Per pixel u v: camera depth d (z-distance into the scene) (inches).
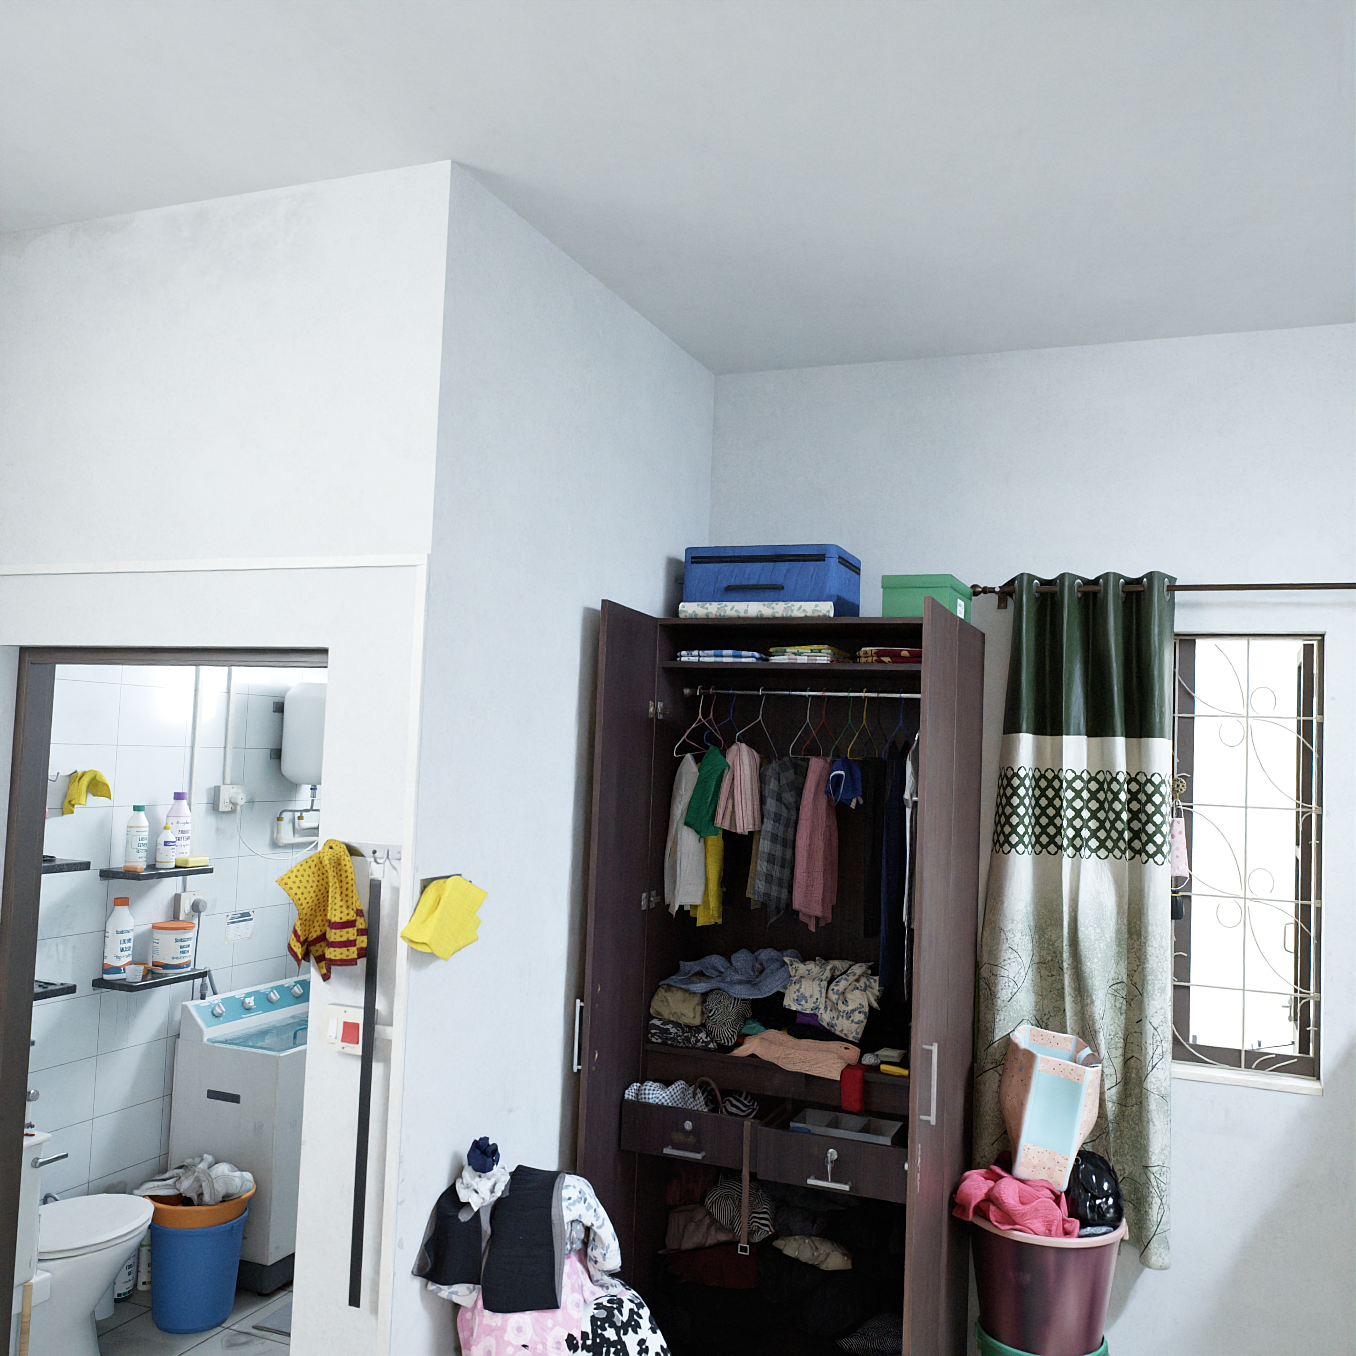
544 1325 103.29
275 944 191.13
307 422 110.55
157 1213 153.29
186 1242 152.57
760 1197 141.57
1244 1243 134.67
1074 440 147.05
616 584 138.07
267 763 188.91
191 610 114.05
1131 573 143.66
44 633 120.72
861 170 105.75
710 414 163.62
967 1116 142.18
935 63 89.07
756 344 151.81
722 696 160.64
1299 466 137.84
